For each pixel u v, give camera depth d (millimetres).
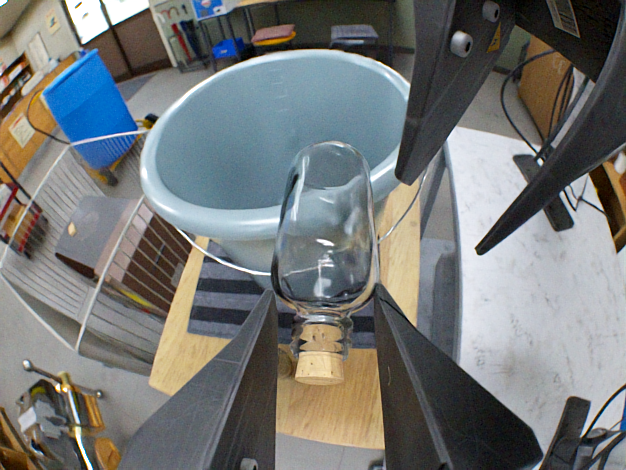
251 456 60
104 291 925
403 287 426
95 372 1016
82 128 1360
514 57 1778
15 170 2125
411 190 519
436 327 748
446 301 734
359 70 298
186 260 1068
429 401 50
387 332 80
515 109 1668
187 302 455
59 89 1063
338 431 328
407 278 432
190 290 467
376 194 187
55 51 2318
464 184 480
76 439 553
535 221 420
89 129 1400
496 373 308
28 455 582
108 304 1211
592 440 126
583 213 410
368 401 345
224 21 2220
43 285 1336
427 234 1212
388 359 79
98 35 2275
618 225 963
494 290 372
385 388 83
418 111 60
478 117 1621
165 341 421
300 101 377
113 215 889
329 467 776
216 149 370
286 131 418
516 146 523
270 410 83
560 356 292
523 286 365
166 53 2686
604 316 295
